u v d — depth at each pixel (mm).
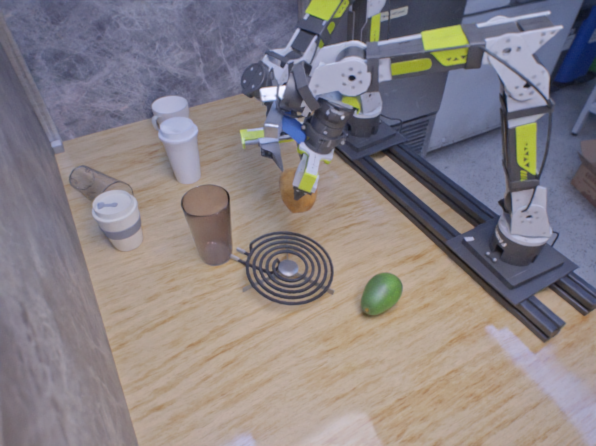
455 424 686
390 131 1184
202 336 802
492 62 583
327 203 1065
